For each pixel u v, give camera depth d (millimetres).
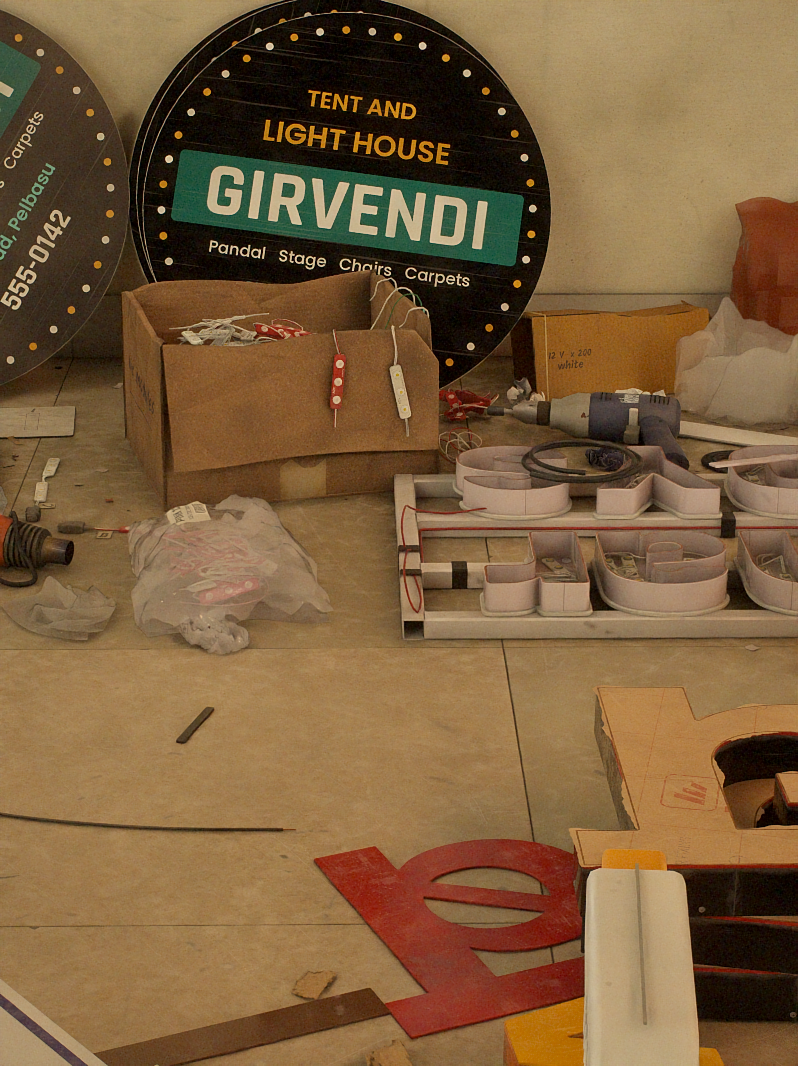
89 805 2180
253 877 2050
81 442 3215
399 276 3383
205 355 2886
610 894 553
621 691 2094
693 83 3497
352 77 3419
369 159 3404
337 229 3390
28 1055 1561
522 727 2346
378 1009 1842
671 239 3580
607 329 3403
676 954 530
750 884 1793
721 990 1821
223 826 2141
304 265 3383
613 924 542
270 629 2585
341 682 2449
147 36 3456
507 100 3419
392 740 2316
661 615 2556
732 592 2695
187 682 2448
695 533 2704
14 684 2441
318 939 1950
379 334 2940
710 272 3600
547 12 3456
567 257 3587
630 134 3522
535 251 3392
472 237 3393
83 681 2449
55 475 3082
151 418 2988
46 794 2201
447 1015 1834
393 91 3417
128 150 3515
